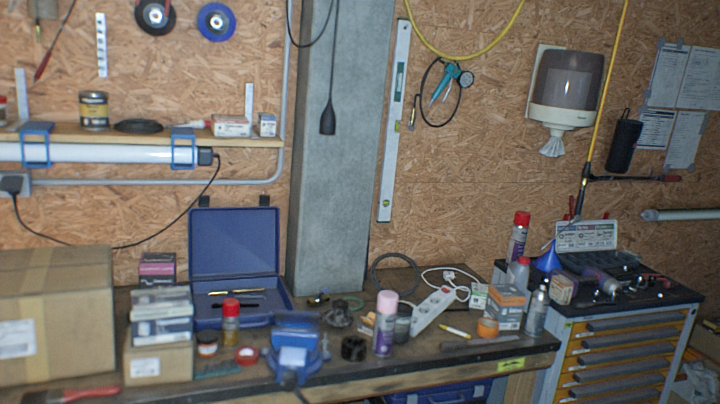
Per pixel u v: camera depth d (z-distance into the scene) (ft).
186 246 6.264
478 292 6.421
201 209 6.130
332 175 5.999
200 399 4.510
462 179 7.360
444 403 6.133
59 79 5.258
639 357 6.847
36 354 4.318
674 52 7.984
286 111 6.173
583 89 6.681
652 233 9.127
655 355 6.957
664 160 8.659
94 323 4.443
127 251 6.037
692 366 9.702
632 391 7.030
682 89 8.289
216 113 5.899
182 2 5.426
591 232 7.813
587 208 8.389
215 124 5.463
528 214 6.963
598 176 8.124
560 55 7.232
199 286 6.072
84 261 4.786
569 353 6.327
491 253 7.980
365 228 6.376
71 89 5.322
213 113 5.887
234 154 6.117
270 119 5.706
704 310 10.398
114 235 5.929
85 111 5.061
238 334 5.171
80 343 4.446
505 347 5.684
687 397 9.452
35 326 4.246
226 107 5.917
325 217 6.138
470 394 6.420
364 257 6.508
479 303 6.459
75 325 4.382
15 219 5.520
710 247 9.825
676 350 7.095
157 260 5.614
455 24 6.579
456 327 5.994
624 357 6.563
